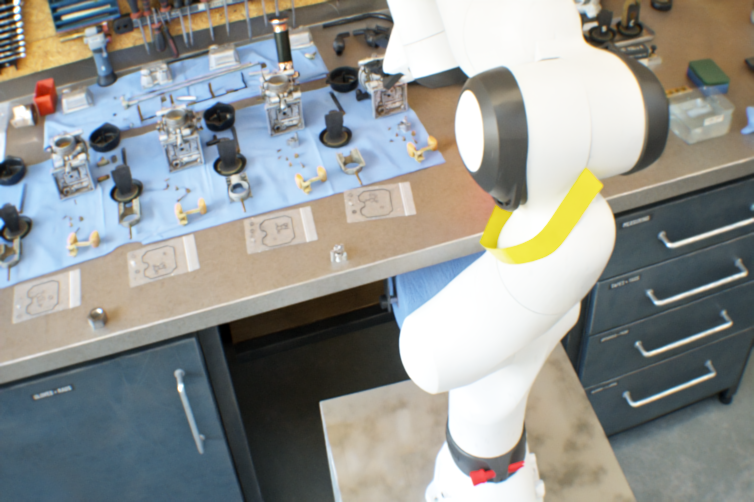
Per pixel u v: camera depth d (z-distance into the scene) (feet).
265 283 4.445
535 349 3.238
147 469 5.129
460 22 2.783
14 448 4.668
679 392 6.598
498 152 2.261
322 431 7.343
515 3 2.458
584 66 2.354
